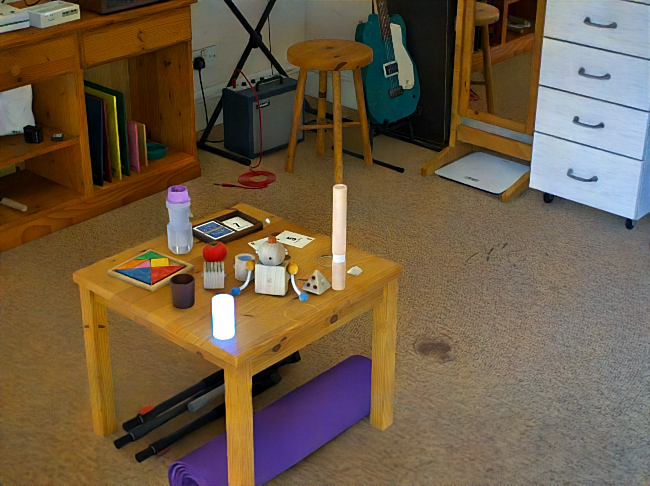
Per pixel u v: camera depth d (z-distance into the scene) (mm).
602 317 3318
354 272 2586
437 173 4256
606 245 3757
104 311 2631
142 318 2485
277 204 4041
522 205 4049
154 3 3850
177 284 2404
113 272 2560
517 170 4287
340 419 2712
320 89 4282
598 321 3296
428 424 2822
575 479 2627
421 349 3144
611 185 3782
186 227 2639
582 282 3517
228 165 4375
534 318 3310
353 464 2672
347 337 3203
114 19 3712
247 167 4358
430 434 2784
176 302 2428
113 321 3276
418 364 3076
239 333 2343
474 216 3960
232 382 2311
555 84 3801
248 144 4383
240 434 2359
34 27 3560
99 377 2683
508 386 2981
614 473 2648
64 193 3898
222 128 4750
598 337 3213
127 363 3070
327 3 4920
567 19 3688
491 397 2933
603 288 3482
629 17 3537
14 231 3693
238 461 2392
